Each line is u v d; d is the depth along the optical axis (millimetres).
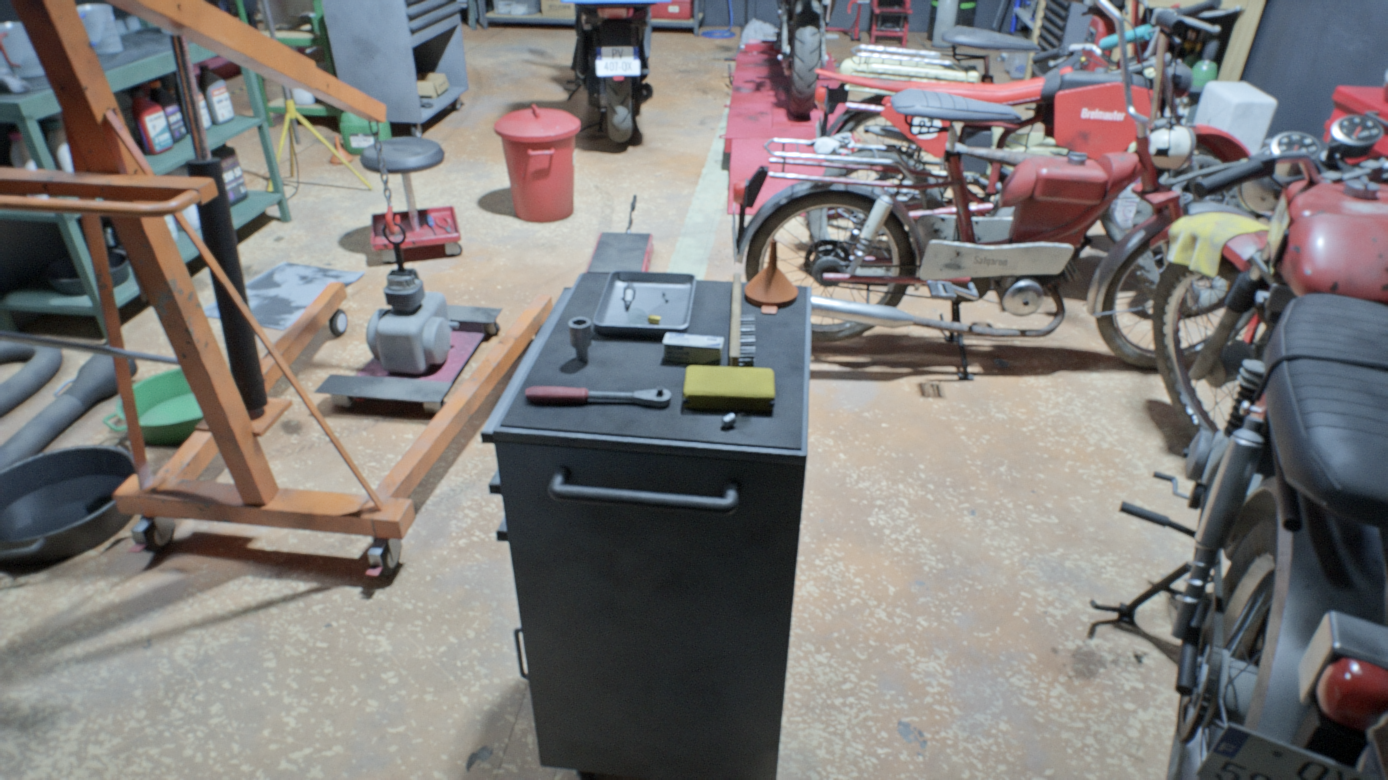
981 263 2702
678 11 7831
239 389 1966
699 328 1383
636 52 4418
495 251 3758
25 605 2019
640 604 1291
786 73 4835
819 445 2570
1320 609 1091
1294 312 1427
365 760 1686
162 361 1850
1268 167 1619
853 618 2000
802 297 1478
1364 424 1072
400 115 4999
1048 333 2821
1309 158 1654
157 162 3252
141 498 2071
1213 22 4806
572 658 1376
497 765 1678
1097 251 3796
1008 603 2042
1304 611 1096
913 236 2736
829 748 1714
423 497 2357
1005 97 3074
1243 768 1019
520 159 3856
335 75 5123
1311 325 1368
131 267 1654
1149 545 2213
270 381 2586
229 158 3739
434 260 3674
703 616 1288
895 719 1771
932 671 1874
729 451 1119
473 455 2518
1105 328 2851
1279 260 1595
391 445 2557
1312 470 1044
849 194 2698
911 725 1760
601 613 1312
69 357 2976
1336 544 1150
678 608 1285
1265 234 2089
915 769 1676
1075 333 3163
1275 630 1105
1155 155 2538
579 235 3914
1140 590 2080
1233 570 1540
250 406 1984
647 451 1136
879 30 7571
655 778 1519
